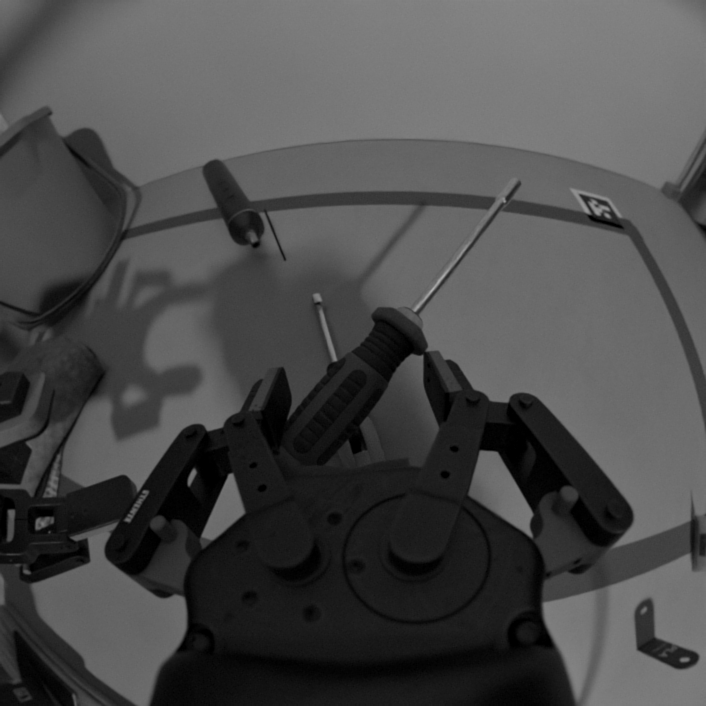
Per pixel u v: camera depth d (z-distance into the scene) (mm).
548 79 246
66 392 207
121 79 261
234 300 274
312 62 289
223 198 297
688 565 97
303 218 320
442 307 242
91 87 253
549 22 166
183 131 382
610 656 86
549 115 298
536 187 315
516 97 290
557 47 195
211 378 237
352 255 281
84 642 120
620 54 156
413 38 244
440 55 261
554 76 238
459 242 275
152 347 262
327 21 230
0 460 88
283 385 135
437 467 64
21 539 56
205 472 95
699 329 190
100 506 86
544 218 285
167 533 60
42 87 205
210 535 177
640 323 208
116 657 118
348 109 360
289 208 333
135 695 99
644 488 144
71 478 204
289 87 327
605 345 205
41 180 200
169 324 273
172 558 56
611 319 215
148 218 394
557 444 67
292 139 414
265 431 108
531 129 331
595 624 106
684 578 93
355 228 300
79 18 128
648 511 135
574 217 283
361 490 68
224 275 293
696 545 100
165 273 313
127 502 91
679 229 266
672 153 243
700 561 88
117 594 151
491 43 225
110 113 313
